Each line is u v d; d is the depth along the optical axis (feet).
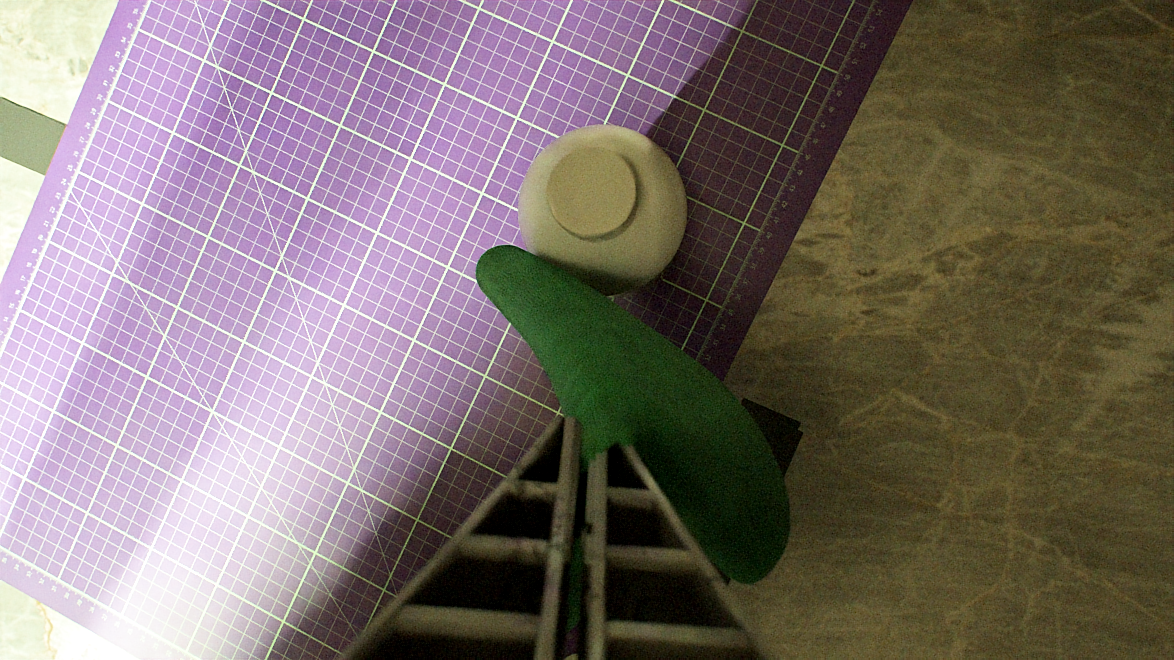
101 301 1.469
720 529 0.483
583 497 0.390
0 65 1.495
